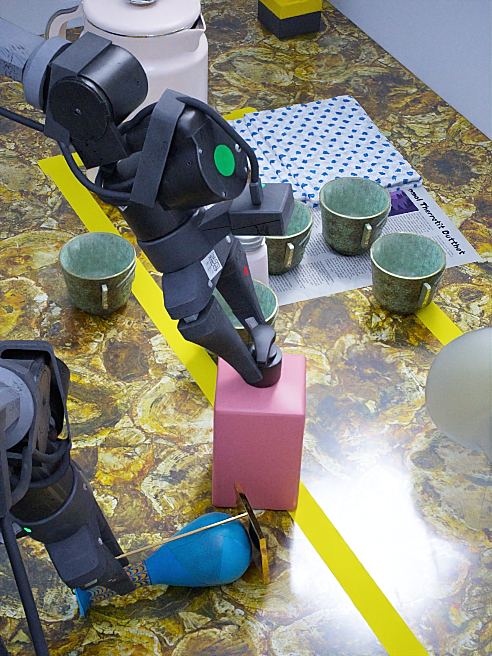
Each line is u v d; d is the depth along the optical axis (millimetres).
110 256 1342
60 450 891
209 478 1163
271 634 1038
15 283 1365
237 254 1043
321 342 1309
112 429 1206
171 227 963
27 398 797
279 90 1683
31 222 1448
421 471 1178
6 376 795
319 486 1160
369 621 1050
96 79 908
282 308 1348
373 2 1764
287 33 1784
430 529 1126
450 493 1159
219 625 1043
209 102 1655
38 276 1375
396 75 1722
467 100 1629
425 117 1644
